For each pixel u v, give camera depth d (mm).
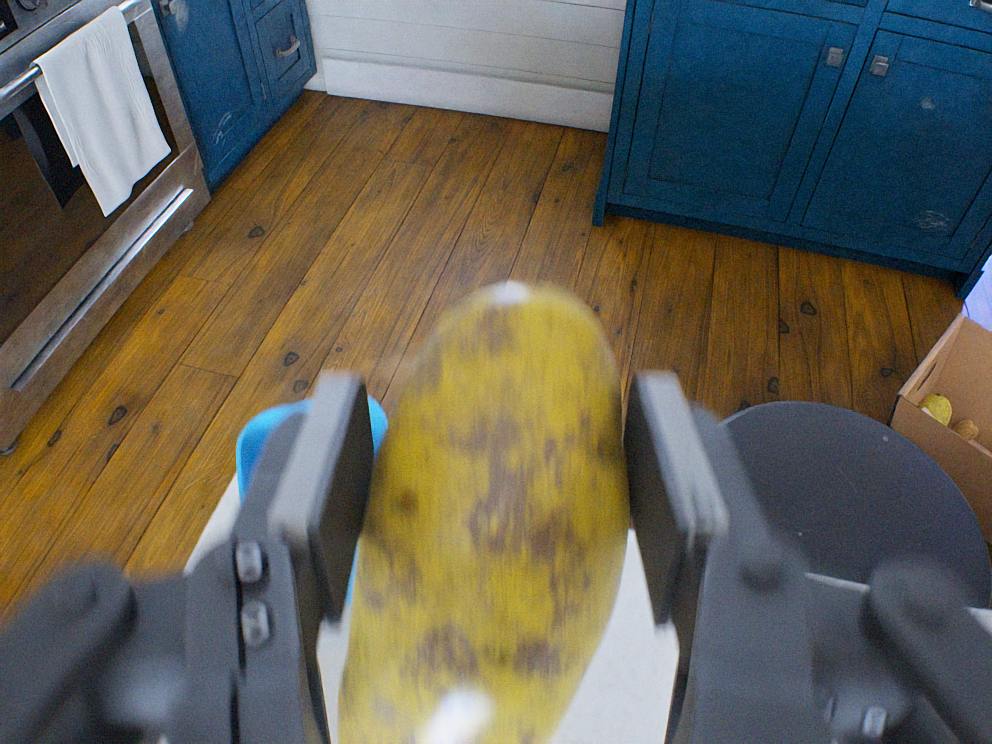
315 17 2254
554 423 107
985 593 618
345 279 1829
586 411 111
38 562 1307
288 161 2184
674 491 92
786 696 61
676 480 94
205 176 1906
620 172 1820
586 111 2256
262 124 2129
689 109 1640
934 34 1337
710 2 1428
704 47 1515
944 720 65
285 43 2154
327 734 83
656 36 1518
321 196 2063
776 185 1721
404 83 2349
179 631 78
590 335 116
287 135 2284
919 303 1798
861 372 1640
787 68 1497
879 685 76
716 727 58
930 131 1504
